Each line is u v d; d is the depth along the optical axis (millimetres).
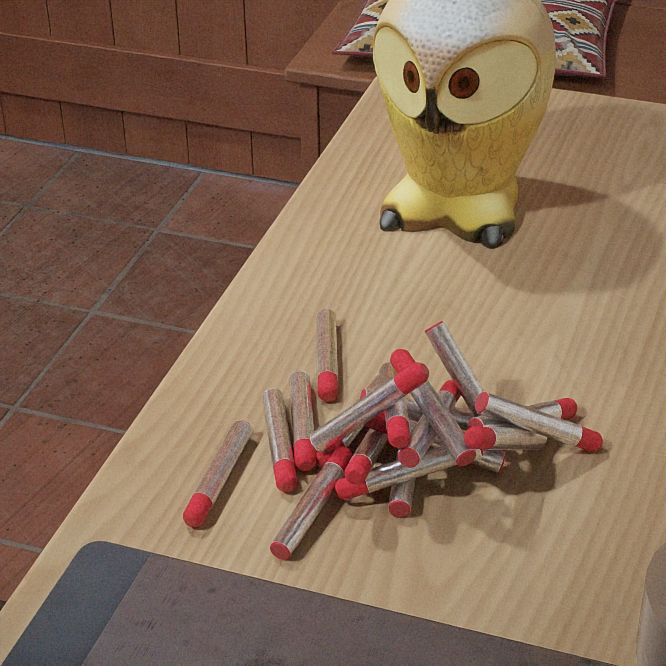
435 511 866
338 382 962
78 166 2782
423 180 1101
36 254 2547
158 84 2658
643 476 887
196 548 845
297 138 2646
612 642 785
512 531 852
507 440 860
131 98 2695
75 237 2588
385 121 1236
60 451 2141
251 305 1031
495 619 799
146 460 905
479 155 1064
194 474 895
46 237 2589
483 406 866
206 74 2613
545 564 831
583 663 722
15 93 2775
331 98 2093
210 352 990
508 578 823
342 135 1218
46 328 2377
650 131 1215
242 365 978
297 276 1059
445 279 1053
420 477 889
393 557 837
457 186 1089
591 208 1124
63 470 2109
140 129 2747
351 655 728
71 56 2686
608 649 781
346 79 2045
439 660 725
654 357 978
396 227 1103
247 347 994
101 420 2194
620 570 826
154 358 2310
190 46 2611
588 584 818
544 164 1176
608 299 1030
